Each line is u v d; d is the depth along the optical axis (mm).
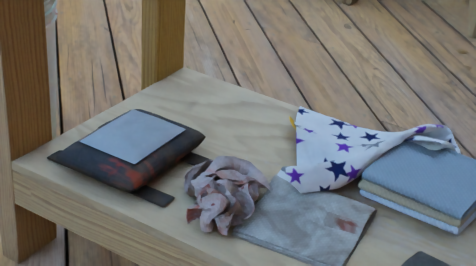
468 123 1851
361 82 2005
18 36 1147
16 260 1316
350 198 1190
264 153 1287
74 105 1802
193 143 1236
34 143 1251
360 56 2146
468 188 1160
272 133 1346
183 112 1390
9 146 1206
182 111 1393
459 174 1194
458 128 1826
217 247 1066
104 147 1168
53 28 1487
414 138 1252
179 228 1097
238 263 1040
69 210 1185
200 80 1505
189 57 2072
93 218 1161
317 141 1273
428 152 1241
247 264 1040
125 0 2396
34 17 1162
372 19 2392
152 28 1441
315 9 2436
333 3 2491
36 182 1204
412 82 2025
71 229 1201
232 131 1343
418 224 1144
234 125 1361
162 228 1095
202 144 1299
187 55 2082
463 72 2096
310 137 1283
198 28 2246
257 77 1995
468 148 1750
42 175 1191
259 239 1078
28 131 1230
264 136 1335
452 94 1979
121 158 1152
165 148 1192
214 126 1354
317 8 2444
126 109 1386
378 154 1209
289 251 1060
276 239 1078
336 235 1098
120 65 2000
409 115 1865
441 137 1328
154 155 1173
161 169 1174
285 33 2257
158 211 1129
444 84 2026
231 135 1331
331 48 2182
